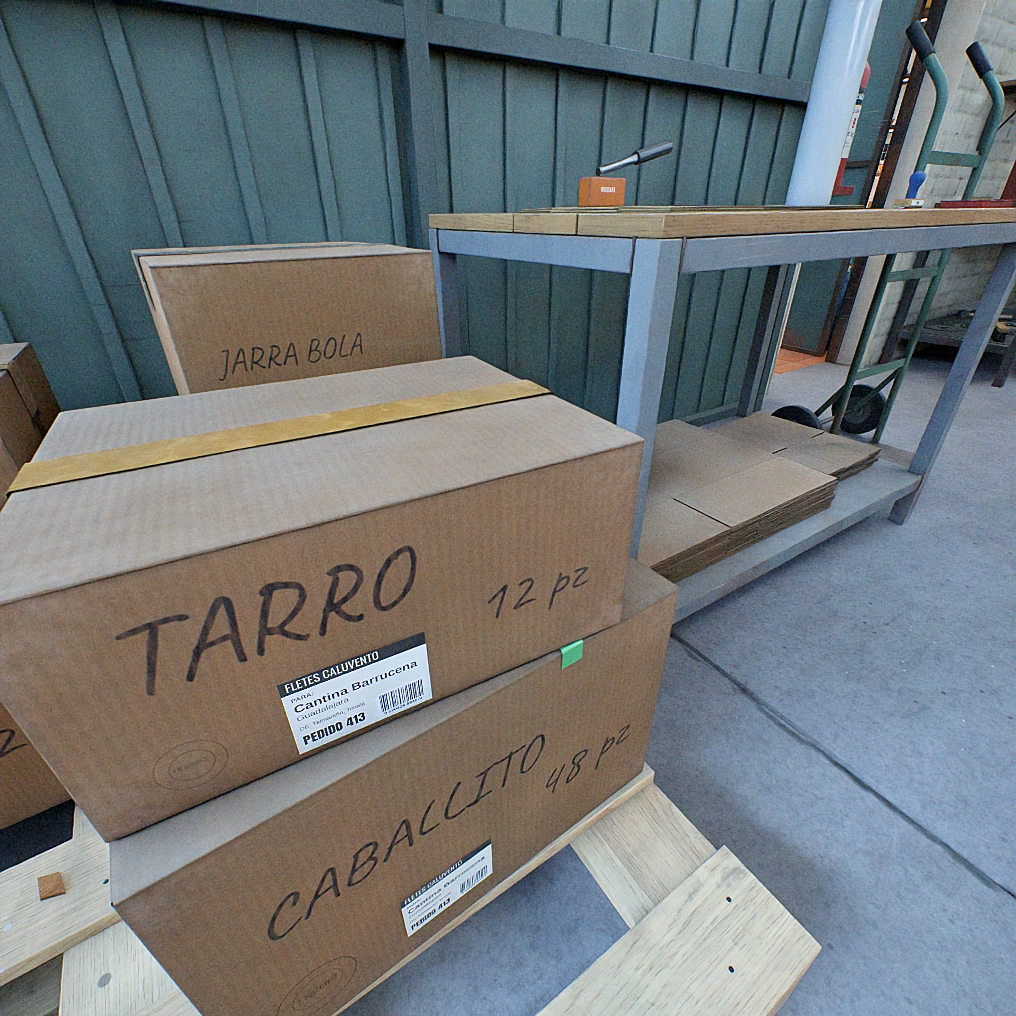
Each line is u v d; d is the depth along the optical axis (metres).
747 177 1.739
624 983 0.509
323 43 0.996
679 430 1.521
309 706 0.350
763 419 1.669
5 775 0.617
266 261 0.546
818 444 1.490
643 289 0.615
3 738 0.598
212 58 0.916
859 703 0.968
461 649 0.401
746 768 0.858
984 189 2.893
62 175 0.882
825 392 2.598
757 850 0.748
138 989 0.526
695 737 0.909
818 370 2.950
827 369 2.967
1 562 0.262
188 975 0.356
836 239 0.755
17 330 0.932
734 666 1.049
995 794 0.816
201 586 0.279
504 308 1.447
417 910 0.500
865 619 1.165
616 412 1.860
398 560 0.335
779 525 1.179
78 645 0.261
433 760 0.418
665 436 1.482
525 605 0.414
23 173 0.857
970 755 0.874
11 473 0.527
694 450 1.394
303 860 0.375
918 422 2.226
